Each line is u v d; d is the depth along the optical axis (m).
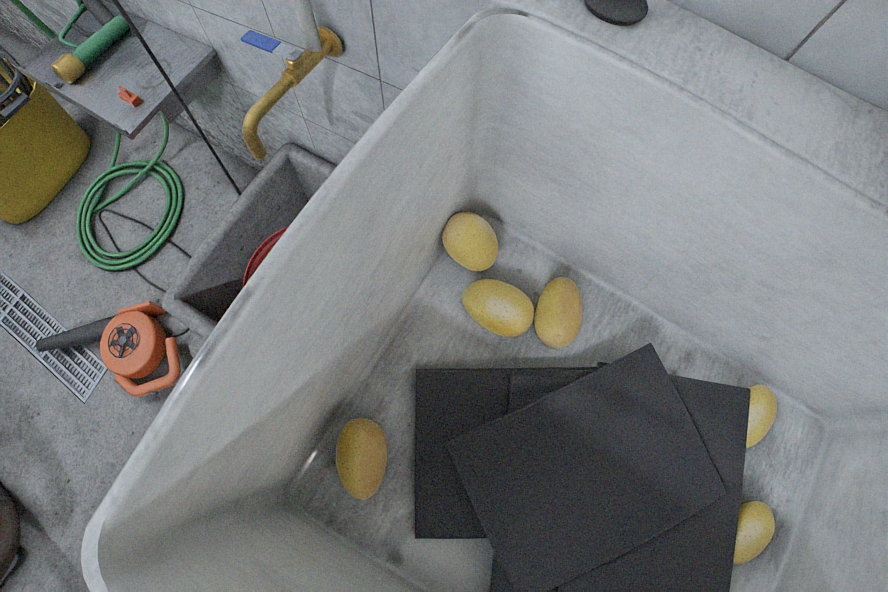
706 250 0.371
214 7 0.628
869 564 0.346
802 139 0.260
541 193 0.441
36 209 1.180
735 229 0.331
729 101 0.267
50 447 0.999
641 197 0.367
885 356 0.335
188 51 0.743
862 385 0.381
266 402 0.293
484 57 0.316
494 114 0.380
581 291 0.509
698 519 0.393
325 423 0.446
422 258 0.458
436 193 0.390
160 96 0.710
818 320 0.350
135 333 1.014
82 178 1.238
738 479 0.400
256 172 1.239
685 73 0.273
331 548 0.389
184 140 1.275
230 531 0.302
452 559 0.424
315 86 0.697
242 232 0.922
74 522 0.948
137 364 0.998
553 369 0.466
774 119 0.264
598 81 0.295
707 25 0.289
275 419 0.322
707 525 0.390
